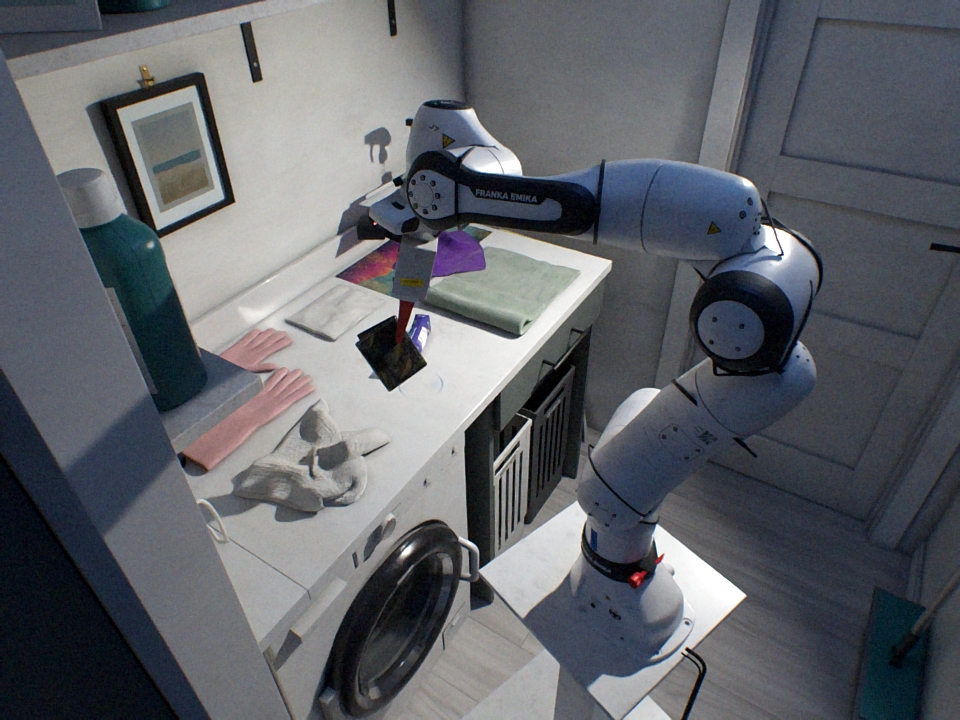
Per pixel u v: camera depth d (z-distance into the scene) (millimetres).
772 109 1669
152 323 701
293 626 1122
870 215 1687
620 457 883
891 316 1791
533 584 1180
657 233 732
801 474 2209
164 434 663
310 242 1695
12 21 916
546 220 765
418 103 1886
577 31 1771
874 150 1606
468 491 1709
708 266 751
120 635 932
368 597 1288
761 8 1512
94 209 641
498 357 1474
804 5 1517
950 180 1553
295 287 1675
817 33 1543
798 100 1639
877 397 1935
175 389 755
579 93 1860
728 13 1541
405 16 1724
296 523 1124
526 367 1544
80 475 597
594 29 1744
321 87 1558
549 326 1564
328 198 1699
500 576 1195
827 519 2190
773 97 1653
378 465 1225
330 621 1238
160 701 1026
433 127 887
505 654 1852
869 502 2122
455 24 1914
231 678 894
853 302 1827
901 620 1685
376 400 1369
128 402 615
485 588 1938
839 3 1480
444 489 1488
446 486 1492
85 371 568
